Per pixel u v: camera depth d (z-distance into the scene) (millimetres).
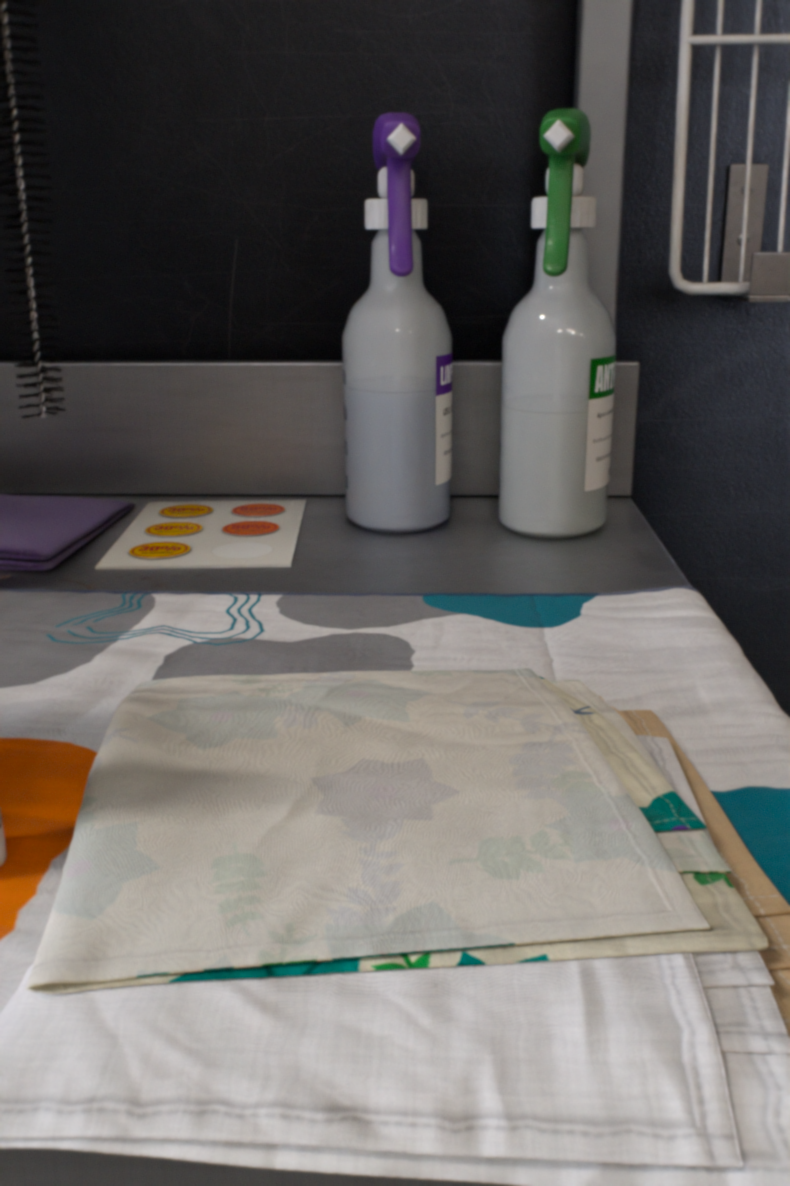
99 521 658
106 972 246
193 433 736
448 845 291
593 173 654
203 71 684
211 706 372
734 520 757
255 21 674
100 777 318
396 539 638
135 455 742
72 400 733
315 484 743
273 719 363
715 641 463
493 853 287
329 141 694
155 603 524
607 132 647
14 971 262
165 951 252
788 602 774
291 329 731
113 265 723
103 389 729
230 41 678
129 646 469
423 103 684
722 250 703
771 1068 227
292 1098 220
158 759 330
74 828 325
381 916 264
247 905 268
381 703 373
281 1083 223
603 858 285
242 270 720
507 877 278
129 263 722
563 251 581
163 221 713
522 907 268
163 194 708
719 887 279
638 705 408
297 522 672
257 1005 240
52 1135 214
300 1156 213
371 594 535
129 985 244
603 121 645
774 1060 229
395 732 355
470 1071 226
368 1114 218
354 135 692
